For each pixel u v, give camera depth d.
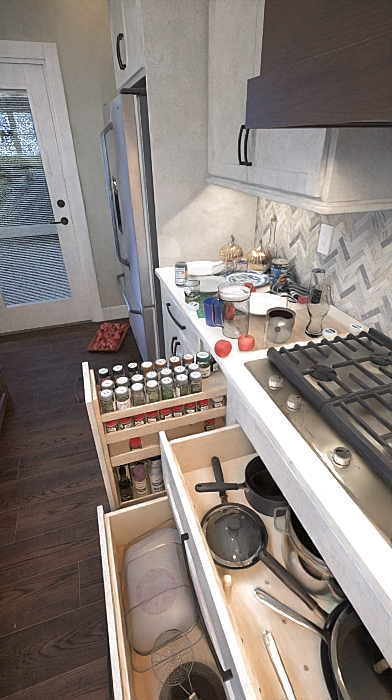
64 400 2.419
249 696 0.618
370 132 0.985
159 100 1.630
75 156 2.732
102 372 1.252
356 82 0.538
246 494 1.160
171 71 1.590
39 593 1.388
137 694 1.008
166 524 1.403
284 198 1.210
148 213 1.910
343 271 1.445
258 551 0.951
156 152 1.733
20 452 2.018
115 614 1.002
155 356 2.390
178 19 1.507
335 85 0.579
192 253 2.058
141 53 1.563
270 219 1.922
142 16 1.464
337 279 1.489
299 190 1.125
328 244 1.497
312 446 0.836
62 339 3.163
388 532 0.651
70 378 2.642
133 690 0.968
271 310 1.347
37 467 1.924
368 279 1.324
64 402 2.400
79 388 2.534
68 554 1.517
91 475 1.874
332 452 0.818
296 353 1.196
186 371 1.361
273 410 0.958
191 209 1.928
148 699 0.999
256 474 1.210
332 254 1.491
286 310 1.346
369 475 0.761
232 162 1.566
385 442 0.784
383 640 0.635
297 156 1.118
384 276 1.249
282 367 1.070
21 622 1.305
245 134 1.331
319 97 0.619
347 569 0.705
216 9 1.458
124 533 1.343
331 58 0.577
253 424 1.050
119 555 1.346
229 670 0.743
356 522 0.677
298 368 1.118
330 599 0.902
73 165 2.743
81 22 2.365
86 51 2.446
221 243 2.086
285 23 0.700
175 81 1.613
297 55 0.683
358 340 1.186
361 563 0.624
